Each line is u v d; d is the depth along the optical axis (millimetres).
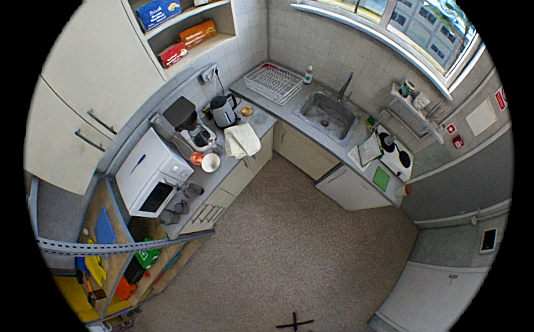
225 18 482
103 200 495
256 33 966
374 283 1222
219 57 899
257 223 1618
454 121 420
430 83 456
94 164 313
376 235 1491
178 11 314
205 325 1031
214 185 877
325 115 1273
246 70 1238
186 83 821
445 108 448
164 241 703
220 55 891
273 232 1579
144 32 307
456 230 640
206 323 1050
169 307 1083
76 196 349
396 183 855
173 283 1266
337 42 772
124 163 648
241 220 1631
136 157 661
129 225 951
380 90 837
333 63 953
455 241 567
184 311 1095
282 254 1481
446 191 747
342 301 1179
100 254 225
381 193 856
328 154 1077
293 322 1093
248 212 1665
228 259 1455
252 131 980
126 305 600
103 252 242
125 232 456
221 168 917
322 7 620
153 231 953
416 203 1257
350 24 556
